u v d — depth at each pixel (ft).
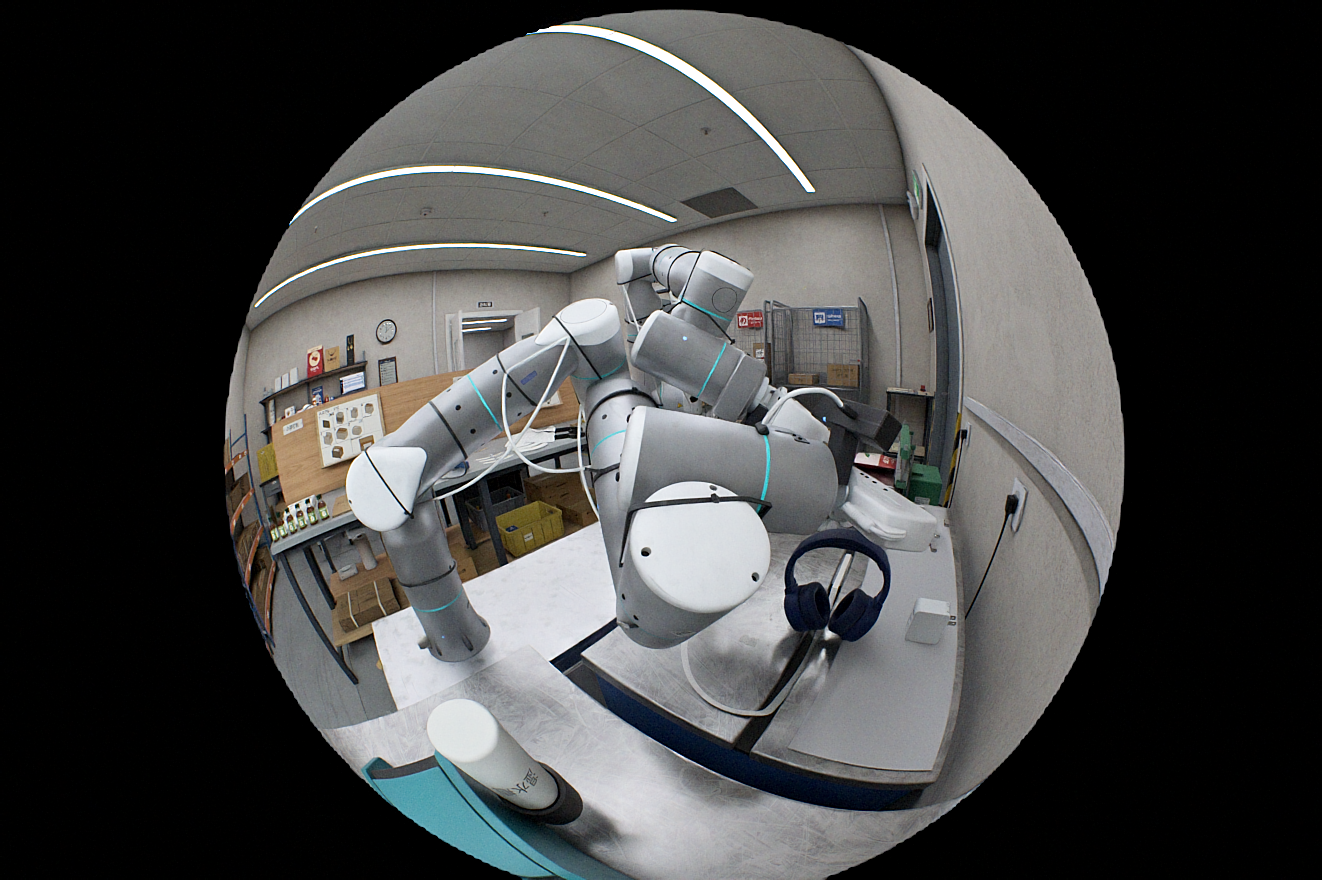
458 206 5.966
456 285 11.220
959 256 2.460
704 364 1.526
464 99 1.725
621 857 0.370
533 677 1.200
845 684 1.160
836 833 0.351
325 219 2.241
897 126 2.474
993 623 1.149
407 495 1.170
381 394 4.366
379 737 0.526
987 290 1.736
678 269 1.824
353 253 5.079
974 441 2.673
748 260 10.264
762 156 5.588
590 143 4.813
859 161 4.801
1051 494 0.803
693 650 1.539
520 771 0.373
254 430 3.767
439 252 8.600
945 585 1.613
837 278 8.698
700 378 1.556
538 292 14.641
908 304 7.581
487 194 5.945
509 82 1.822
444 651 1.513
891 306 7.945
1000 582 1.274
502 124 3.171
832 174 5.865
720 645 1.559
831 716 1.007
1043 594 0.640
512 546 5.848
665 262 2.024
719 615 0.707
